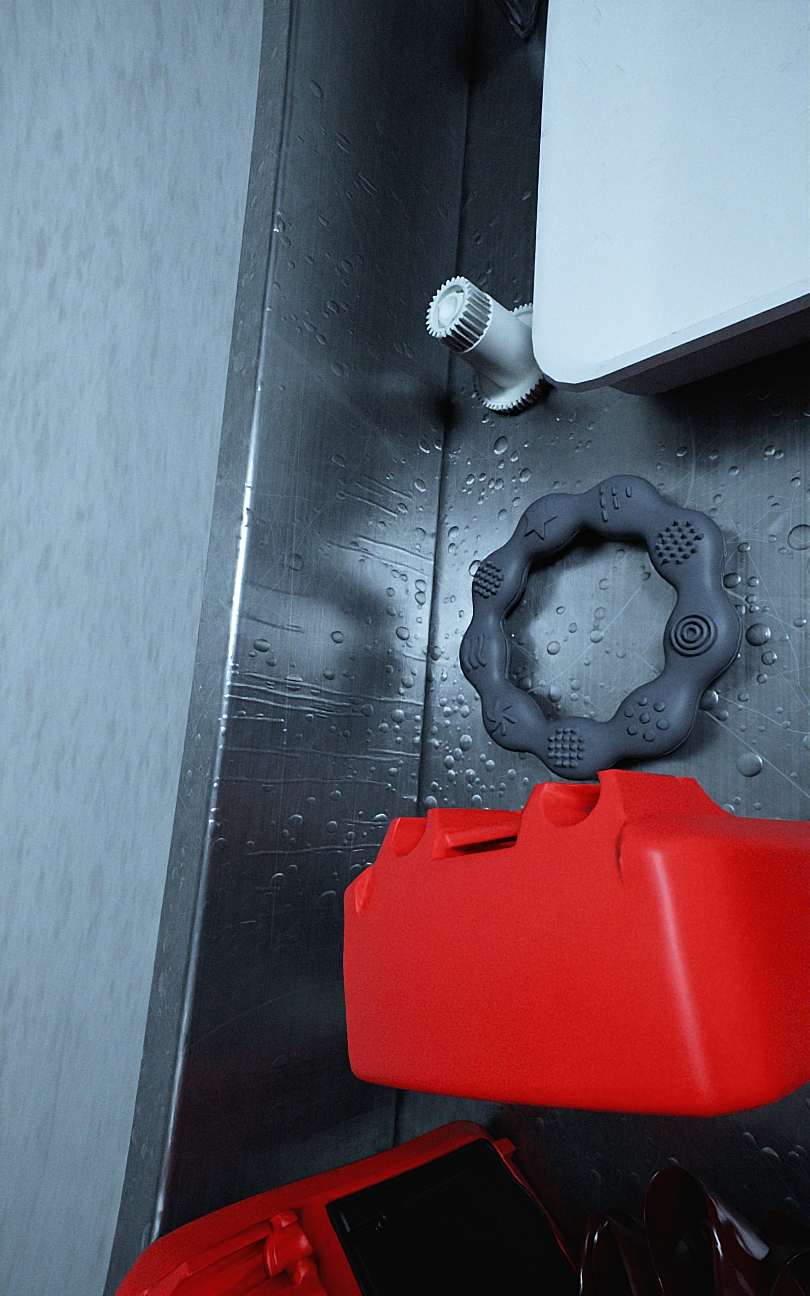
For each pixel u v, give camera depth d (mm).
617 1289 184
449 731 300
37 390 278
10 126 280
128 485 301
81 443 289
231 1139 236
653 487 240
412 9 329
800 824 152
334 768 273
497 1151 244
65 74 296
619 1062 94
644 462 256
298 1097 254
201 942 232
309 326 277
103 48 307
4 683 264
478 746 288
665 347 206
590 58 265
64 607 280
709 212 251
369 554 292
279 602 259
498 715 262
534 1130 245
